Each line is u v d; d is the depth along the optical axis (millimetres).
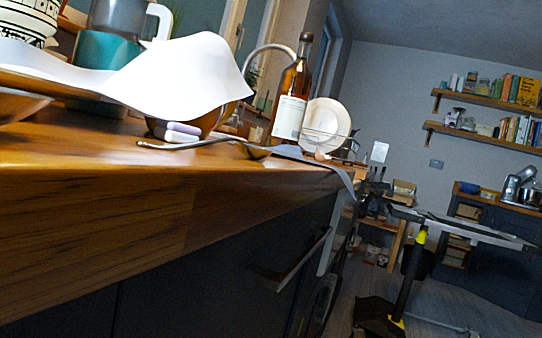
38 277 70
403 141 3337
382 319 1633
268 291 421
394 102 3375
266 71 2047
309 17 2022
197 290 206
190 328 209
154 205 105
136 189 95
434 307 2301
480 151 3072
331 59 3100
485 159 3054
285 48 1150
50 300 74
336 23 2761
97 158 89
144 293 152
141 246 104
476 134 2912
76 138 121
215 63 297
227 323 303
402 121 3344
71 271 79
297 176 272
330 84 3100
